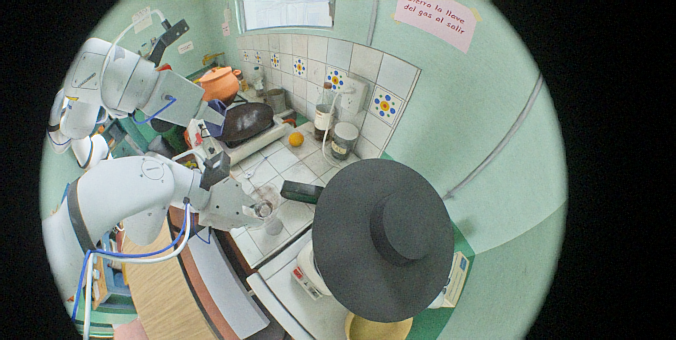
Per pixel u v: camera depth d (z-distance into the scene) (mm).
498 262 158
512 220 137
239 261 1060
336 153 633
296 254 436
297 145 630
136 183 89
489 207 220
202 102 175
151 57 74
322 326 327
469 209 295
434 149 337
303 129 723
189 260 1128
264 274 404
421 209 96
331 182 126
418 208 96
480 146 198
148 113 104
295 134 608
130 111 90
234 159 574
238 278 958
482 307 120
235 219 274
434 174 376
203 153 654
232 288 848
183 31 82
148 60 72
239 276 979
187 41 898
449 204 365
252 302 849
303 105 718
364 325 317
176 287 324
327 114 535
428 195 120
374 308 77
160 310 264
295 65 562
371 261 93
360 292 84
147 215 110
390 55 265
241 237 467
